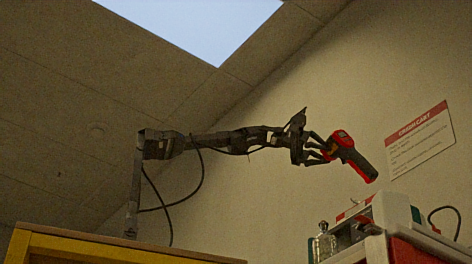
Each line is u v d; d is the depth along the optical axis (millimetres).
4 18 3234
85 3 3138
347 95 2769
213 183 3519
